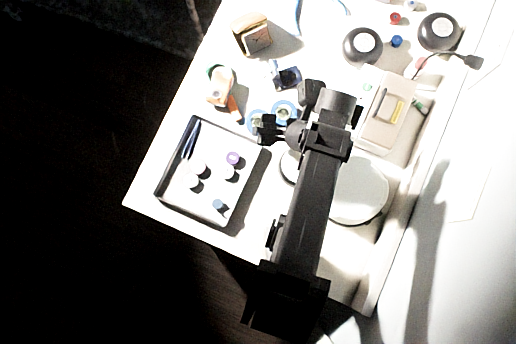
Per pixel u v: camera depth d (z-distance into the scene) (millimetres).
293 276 484
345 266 903
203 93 966
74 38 1956
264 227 917
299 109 958
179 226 919
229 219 921
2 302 1774
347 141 613
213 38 987
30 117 1898
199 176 932
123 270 1790
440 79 966
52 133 1886
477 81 772
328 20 991
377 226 915
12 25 1969
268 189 930
